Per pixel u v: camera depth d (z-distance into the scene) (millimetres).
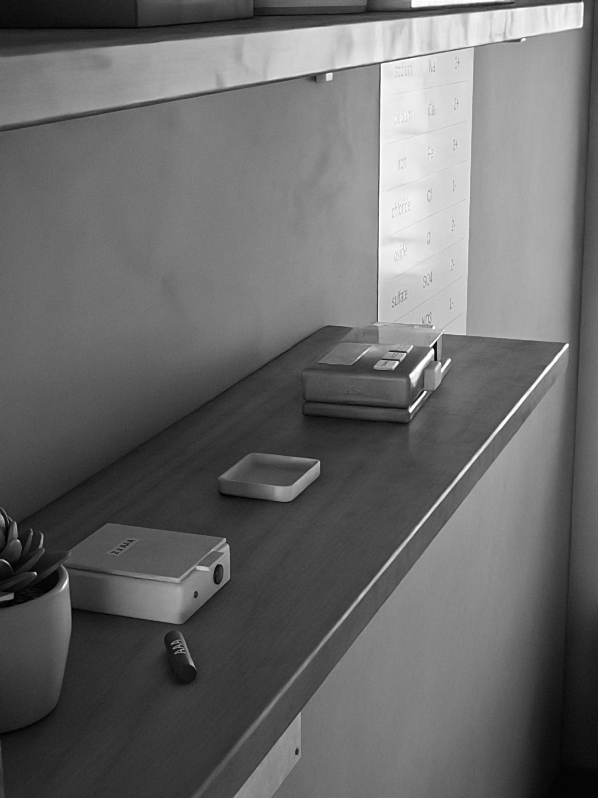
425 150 1818
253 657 774
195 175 1189
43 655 690
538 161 2482
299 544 929
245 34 620
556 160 2632
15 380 955
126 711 718
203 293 1225
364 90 1577
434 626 2078
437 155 1872
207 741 689
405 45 838
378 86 1621
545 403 2738
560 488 2976
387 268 1710
